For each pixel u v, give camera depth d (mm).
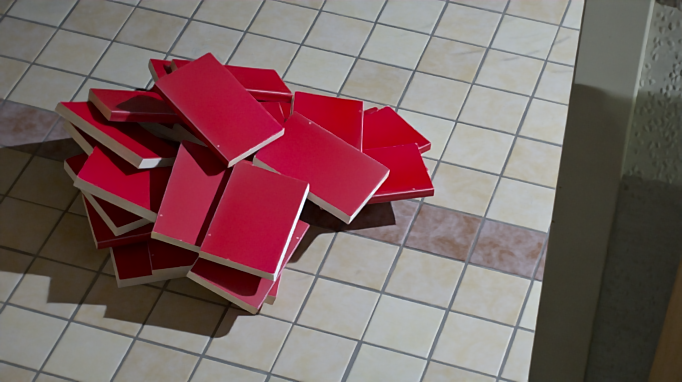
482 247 2693
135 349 2525
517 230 2722
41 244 2675
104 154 2627
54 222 2710
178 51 3022
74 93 2936
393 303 2603
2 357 2508
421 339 2552
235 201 2578
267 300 2567
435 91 2961
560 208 1572
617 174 1524
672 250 1578
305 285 2625
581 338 1674
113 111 2655
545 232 2721
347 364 2515
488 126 2899
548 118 2917
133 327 2556
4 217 2716
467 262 2670
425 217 2738
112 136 2634
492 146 2863
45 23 3070
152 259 2612
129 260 2632
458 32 3080
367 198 2643
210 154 2636
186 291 2610
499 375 2508
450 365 2519
